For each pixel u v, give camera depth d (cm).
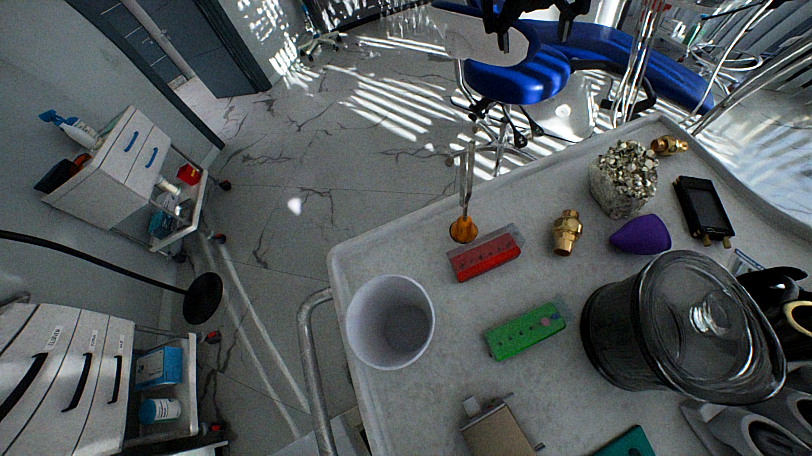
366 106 196.1
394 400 21.5
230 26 194.1
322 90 227.3
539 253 25.9
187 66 376.1
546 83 77.4
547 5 24.3
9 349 44.1
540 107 146.5
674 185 25.6
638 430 15.4
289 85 251.4
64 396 48.4
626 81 76.2
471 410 18.7
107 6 245.0
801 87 124.3
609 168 23.8
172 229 129.2
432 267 27.5
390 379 22.6
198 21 182.4
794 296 11.4
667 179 26.7
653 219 20.9
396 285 21.2
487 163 141.4
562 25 27.2
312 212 148.7
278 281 128.7
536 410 18.9
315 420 21.0
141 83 136.2
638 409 16.6
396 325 25.0
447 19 61.4
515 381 20.4
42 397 45.5
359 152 168.0
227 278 136.6
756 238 20.1
